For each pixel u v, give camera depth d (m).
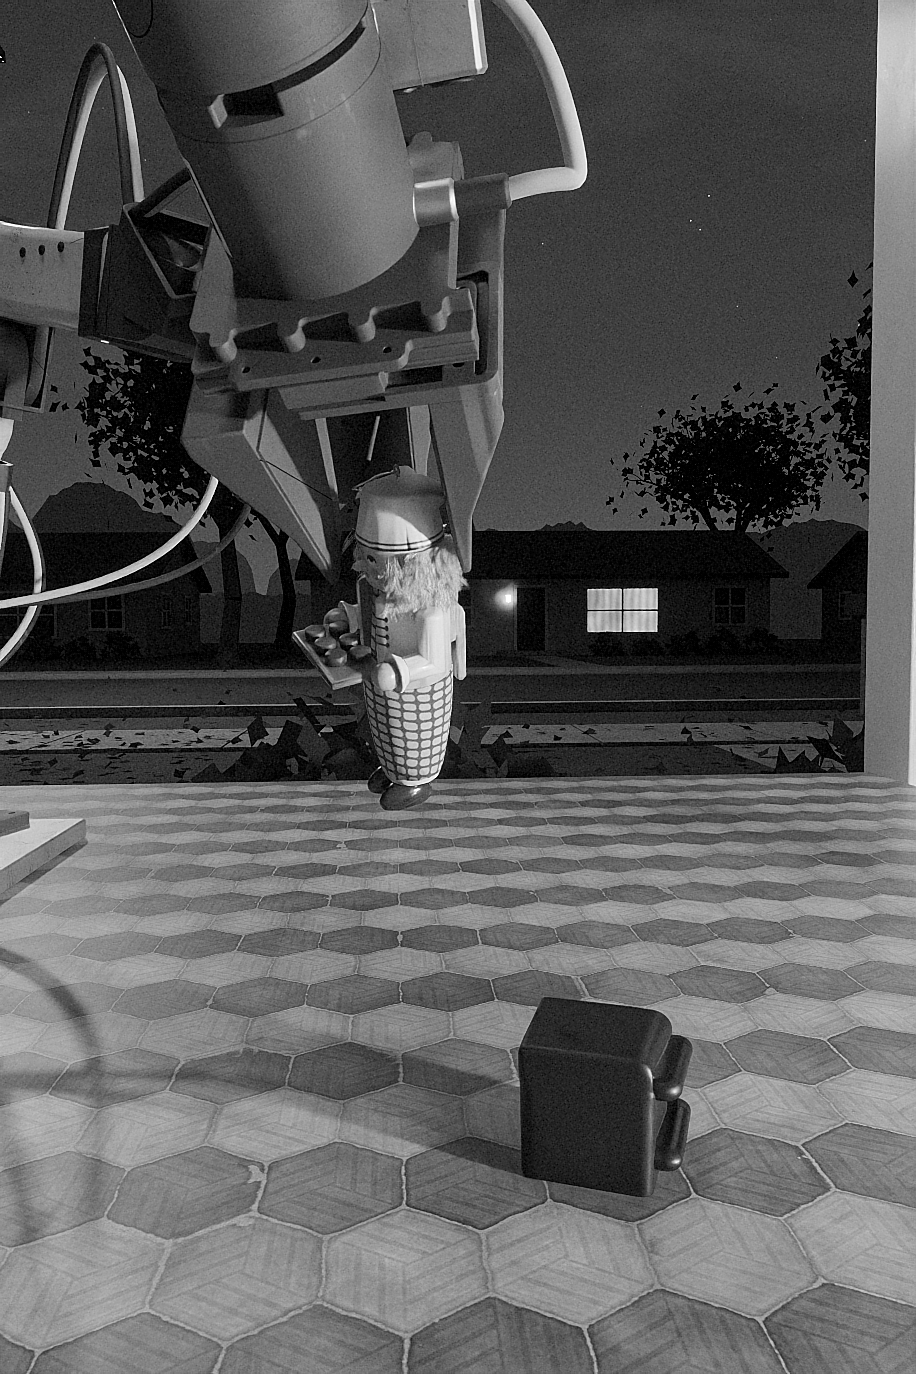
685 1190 0.320
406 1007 0.476
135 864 0.769
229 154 0.230
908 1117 0.366
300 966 0.534
